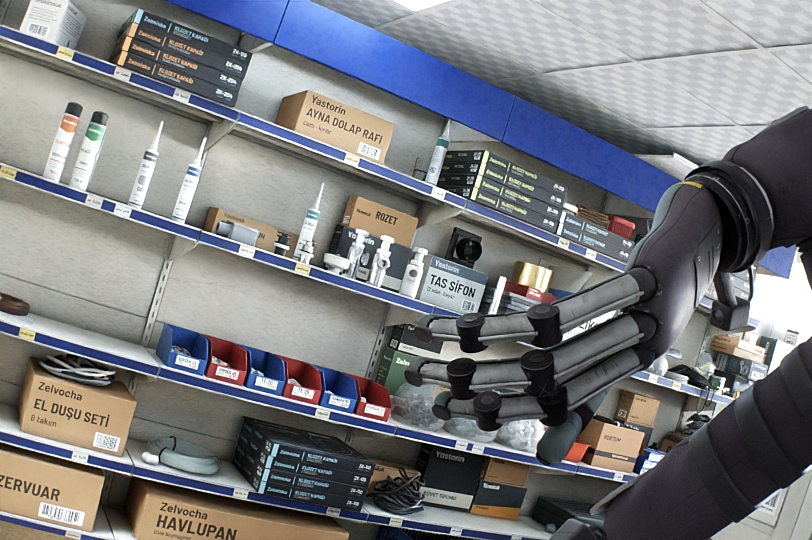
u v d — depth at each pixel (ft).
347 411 11.014
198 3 9.131
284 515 11.058
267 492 10.457
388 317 12.334
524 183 11.705
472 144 12.766
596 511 1.729
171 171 10.801
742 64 8.478
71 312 10.375
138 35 9.184
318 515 11.599
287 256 11.065
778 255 13.874
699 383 13.878
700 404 15.073
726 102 9.830
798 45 7.434
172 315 10.993
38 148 9.978
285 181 11.520
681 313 1.383
